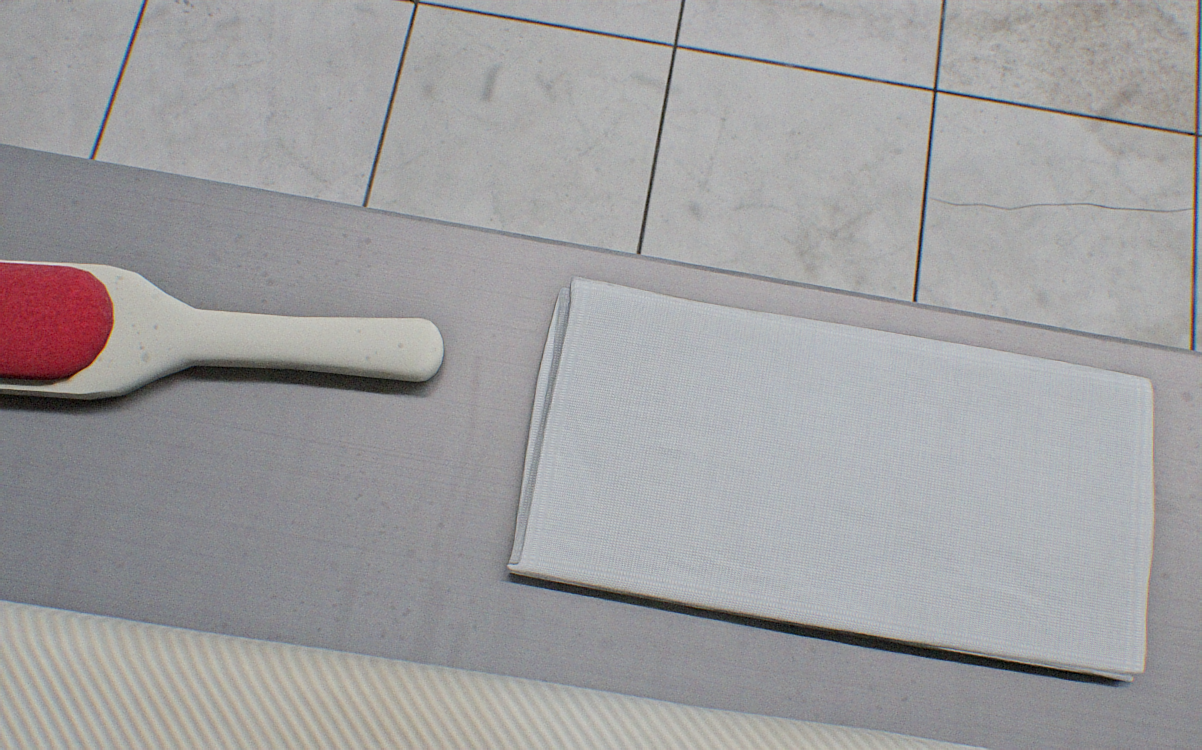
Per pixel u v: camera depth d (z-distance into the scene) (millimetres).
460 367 448
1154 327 1329
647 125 1381
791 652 421
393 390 444
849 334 450
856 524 425
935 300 1329
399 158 1356
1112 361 459
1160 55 1437
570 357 440
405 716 223
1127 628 419
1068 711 419
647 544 421
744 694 416
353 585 422
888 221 1356
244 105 1368
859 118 1395
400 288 457
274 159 1349
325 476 433
